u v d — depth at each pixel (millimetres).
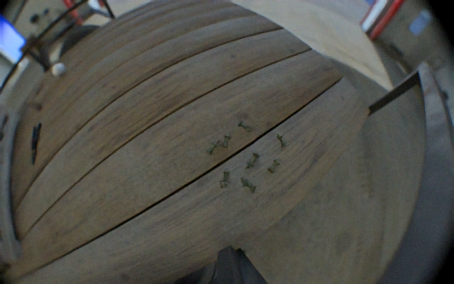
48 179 310
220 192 302
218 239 270
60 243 238
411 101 1116
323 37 1416
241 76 414
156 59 446
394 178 762
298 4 1907
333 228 708
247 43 465
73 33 598
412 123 962
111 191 304
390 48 1668
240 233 272
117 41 539
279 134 328
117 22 656
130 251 255
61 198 290
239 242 266
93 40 602
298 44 475
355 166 836
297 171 311
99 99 402
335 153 320
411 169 758
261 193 299
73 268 213
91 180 312
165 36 503
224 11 579
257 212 286
